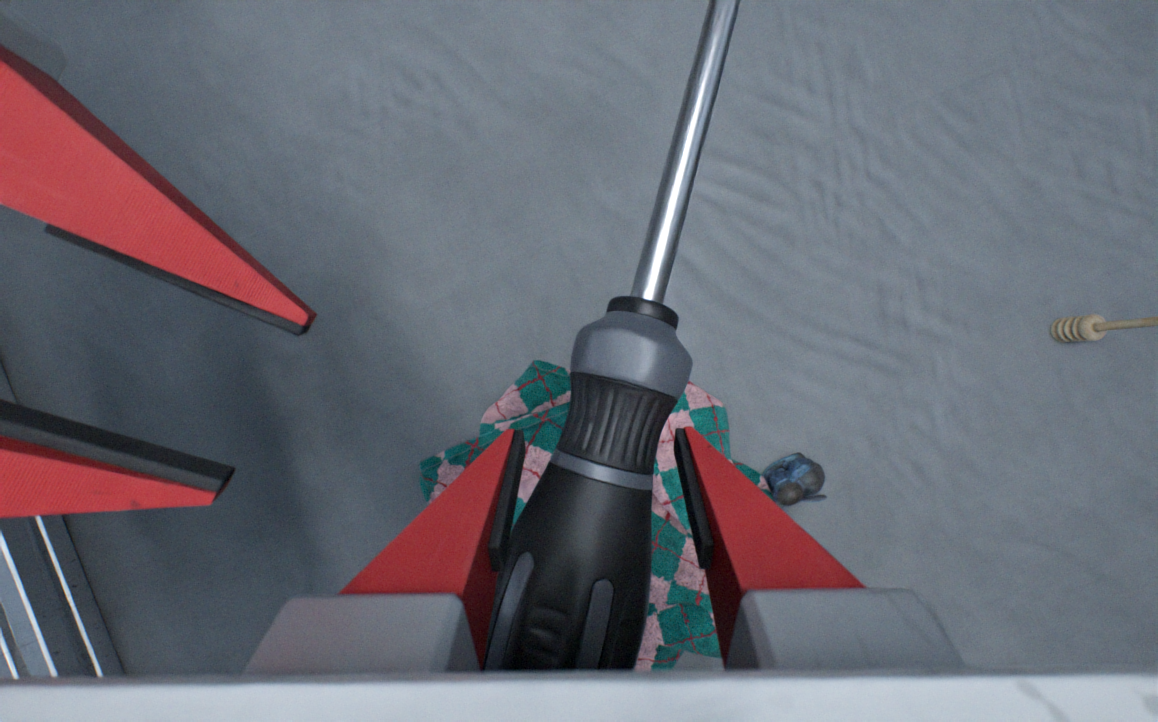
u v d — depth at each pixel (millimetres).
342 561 364
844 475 376
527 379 359
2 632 320
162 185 68
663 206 109
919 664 53
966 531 378
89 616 350
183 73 371
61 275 365
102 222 61
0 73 55
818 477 342
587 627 85
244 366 366
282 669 54
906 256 382
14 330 363
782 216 381
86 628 345
